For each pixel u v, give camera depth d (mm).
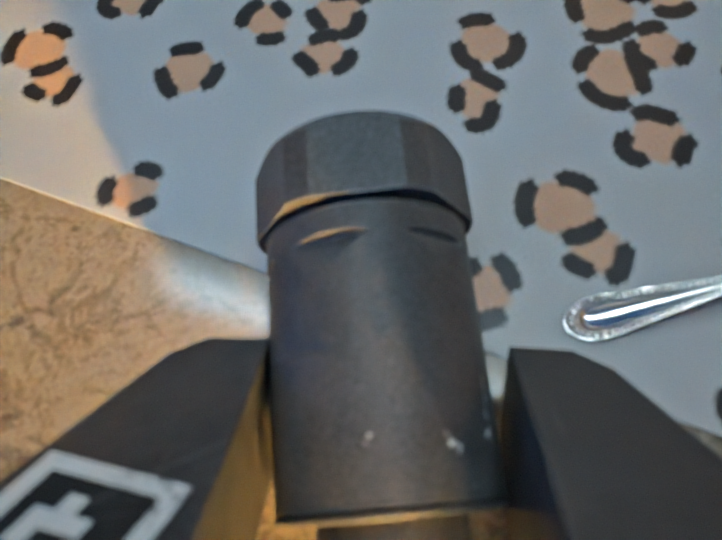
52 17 160
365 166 94
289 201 95
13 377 124
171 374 90
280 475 87
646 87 139
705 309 119
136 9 159
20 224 138
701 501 67
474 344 92
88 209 138
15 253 135
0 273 133
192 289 129
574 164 133
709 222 126
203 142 142
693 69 140
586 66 143
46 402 122
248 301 127
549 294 122
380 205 92
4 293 131
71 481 69
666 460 73
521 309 121
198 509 66
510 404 94
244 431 83
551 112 138
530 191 131
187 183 138
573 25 147
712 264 122
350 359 84
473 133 138
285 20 154
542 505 74
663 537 63
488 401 90
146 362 123
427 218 94
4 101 150
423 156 96
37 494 68
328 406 83
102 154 142
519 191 131
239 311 126
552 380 89
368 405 81
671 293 115
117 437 77
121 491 68
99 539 62
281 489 86
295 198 94
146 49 154
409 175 93
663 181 130
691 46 143
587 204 129
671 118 136
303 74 147
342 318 86
